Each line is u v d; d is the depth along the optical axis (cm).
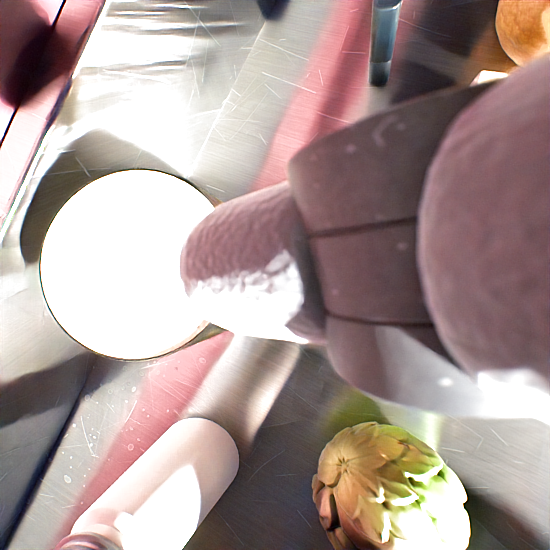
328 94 20.3
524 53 15.6
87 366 22.7
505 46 16.3
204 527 21.0
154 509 13.7
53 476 23.9
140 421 22.4
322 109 20.3
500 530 17.1
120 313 11.1
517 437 17.1
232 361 21.0
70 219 11.7
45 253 11.9
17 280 14.7
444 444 17.9
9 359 16.5
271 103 21.1
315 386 19.7
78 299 11.5
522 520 16.9
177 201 10.8
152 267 10.9
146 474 15.3
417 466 13.4
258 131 21.2
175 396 21.9
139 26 13.9
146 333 10.8
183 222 10.7
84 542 12.0
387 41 15.8
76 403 23.7
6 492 21.7
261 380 20.5
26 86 13.3
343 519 13.1
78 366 21.8
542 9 13.7
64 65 12.6
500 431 17.3
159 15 14.5
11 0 11.6
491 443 17.4
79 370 22.2
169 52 15.9
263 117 21.2
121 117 15.4
